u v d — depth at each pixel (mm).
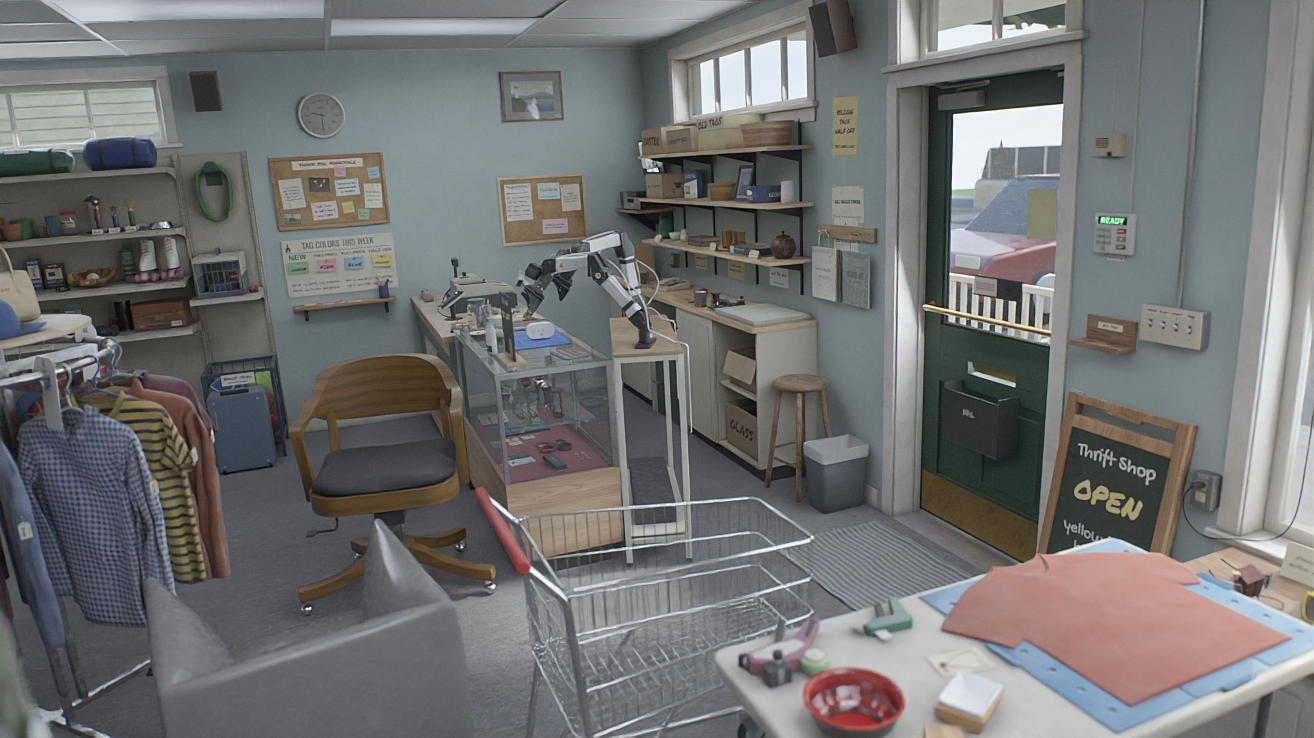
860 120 4011
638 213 6166
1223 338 2469
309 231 5856
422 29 5044
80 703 2861
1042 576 2044
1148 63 2571
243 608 3601
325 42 5270
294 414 6068
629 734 2471
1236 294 2412
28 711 601
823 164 4360
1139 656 1696
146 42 4813
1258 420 2405
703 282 5981
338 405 3775
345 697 1998
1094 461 2895
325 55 5661
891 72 3732
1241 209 2363
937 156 3762
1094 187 2829
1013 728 1522
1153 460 2683
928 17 3632
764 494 4571
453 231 6223
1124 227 2710
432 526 4372
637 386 6403
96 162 5014
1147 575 2015
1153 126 2588
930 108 3759
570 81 6312
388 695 2058
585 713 1905
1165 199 2586
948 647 1790
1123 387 2829
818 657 1716
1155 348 2693
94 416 2393
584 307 6721
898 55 3673
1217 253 2450
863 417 4333
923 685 1666
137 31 4462
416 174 6043
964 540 3887
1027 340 3431
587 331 6771
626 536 3787
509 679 3014
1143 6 2550
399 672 2066
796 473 4419
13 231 4906
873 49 3842
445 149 6081
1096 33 2731
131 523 2453
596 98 6411
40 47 4680
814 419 4751
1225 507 2516
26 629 3478
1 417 2709
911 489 4200
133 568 2493
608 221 6648
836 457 4200
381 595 2300
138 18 4114
